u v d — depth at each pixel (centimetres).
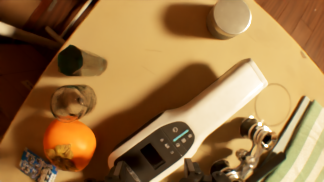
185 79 35.8
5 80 73.8
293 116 35.4
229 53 35.6
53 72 35.9
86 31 35.7
